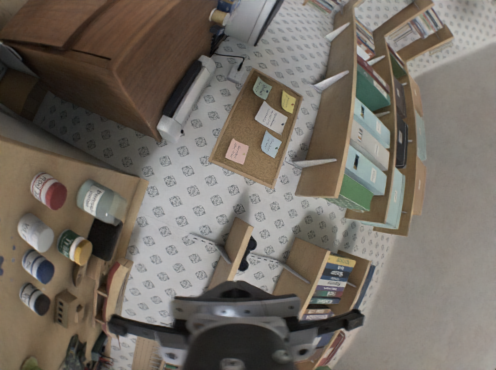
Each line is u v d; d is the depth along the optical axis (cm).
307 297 53.6
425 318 52.1
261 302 9.6
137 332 7.4
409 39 85.4
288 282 67.3
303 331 8.1
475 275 34.3
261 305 9.4
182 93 51.8
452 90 72.6
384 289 93.5
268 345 5.3
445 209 71.7
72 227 24.2
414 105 86.6
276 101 80.1
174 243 64.5
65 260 22.2
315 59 92.2
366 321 91.1
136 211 59.3
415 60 99.7
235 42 77.1
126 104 34.1
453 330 29.5
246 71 77.7
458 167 67.3
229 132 72.6
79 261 20.7
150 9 21.8
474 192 51.7
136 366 48.9
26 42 11.0
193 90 54.9
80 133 54.3
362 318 8.1
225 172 72.1
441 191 78.4
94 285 37.8
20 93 21.2
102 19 18.7
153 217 62.8
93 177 28.7
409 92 90.5
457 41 48.6
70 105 52.2
